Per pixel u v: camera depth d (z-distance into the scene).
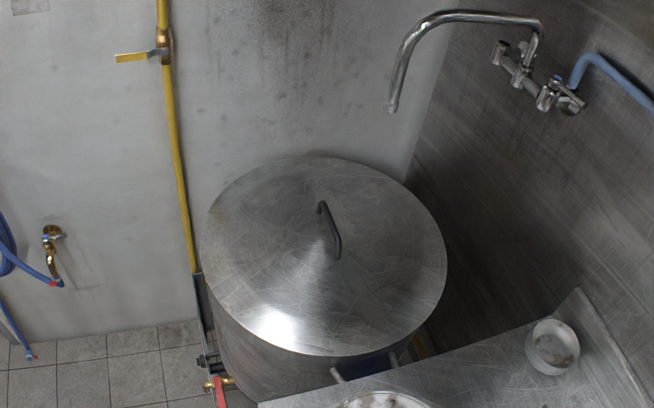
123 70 0.862
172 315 1.561
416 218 0.993
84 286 1.297
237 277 0.823
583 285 0.760
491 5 0.892
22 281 1.187
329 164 1.081
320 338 0.767
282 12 0.891
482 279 1.075
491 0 0.889
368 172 1.084
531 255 0.895
